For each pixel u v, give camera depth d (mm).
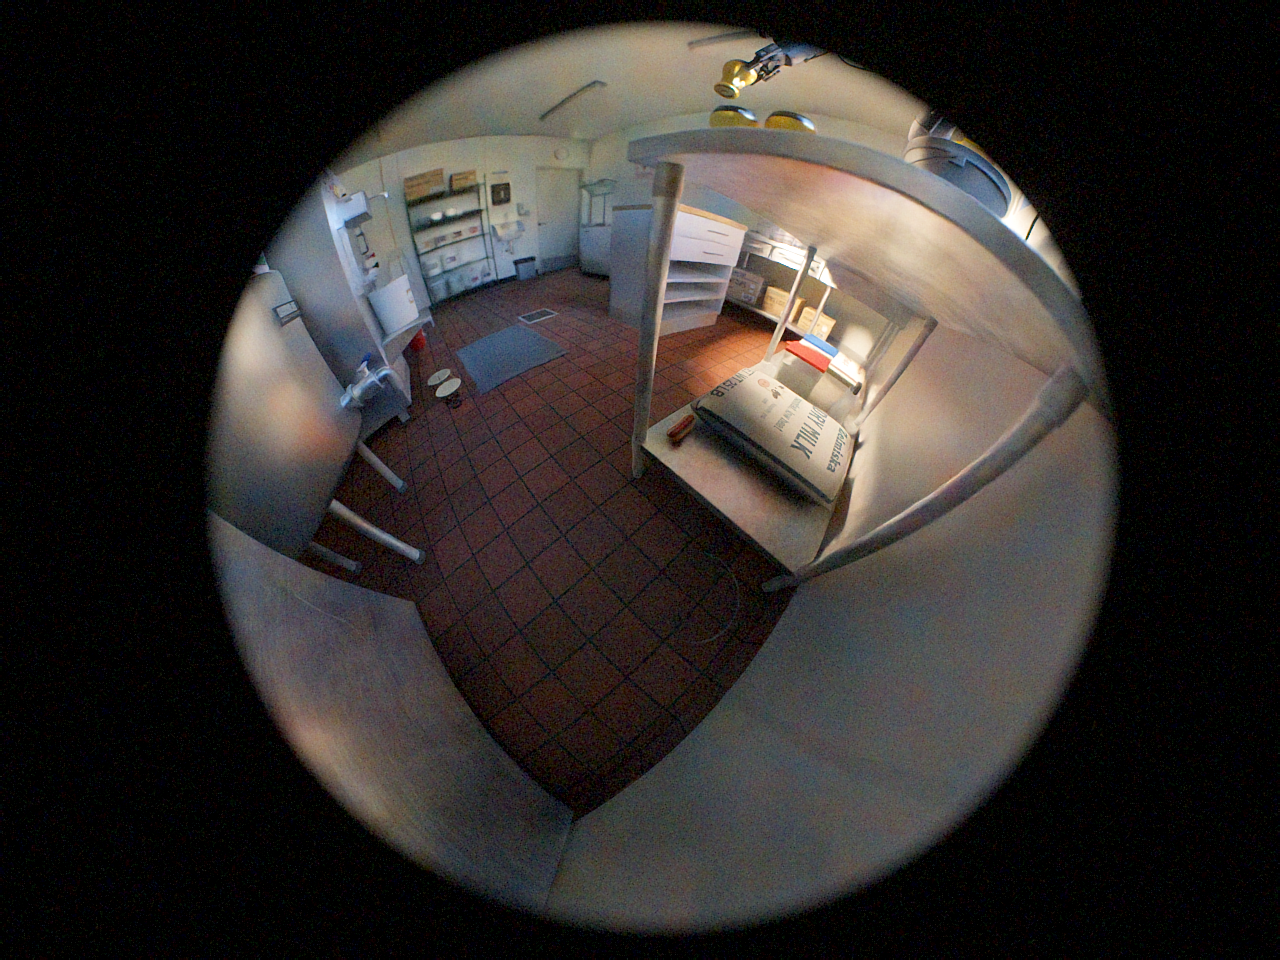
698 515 821
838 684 213
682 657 562
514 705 406
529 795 175
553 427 964
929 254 103
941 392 364
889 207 75
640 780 274
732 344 1670
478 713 358
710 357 1474
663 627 606
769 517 618
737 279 1805
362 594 229
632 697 482
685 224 894
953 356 330
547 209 2149
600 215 2510
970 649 75
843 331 1799
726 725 318
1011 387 114
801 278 736
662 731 430
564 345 1383
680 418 787
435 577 550
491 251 2112
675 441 726
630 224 1014
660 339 1543
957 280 100
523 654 499
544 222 2320
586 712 439
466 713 271
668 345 1499
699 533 784
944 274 116
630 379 1212
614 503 807
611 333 1532
